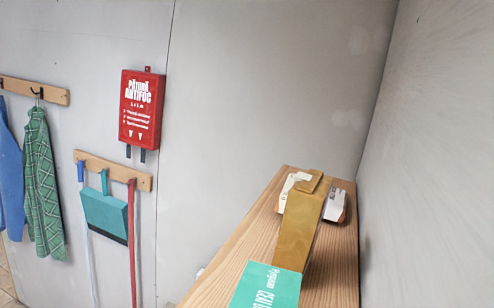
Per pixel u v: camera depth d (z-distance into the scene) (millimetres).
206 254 1143
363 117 846
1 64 1233
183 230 1143
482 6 203
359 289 414
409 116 392
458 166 202
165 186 1111
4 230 1614
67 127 1192
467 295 143
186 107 998
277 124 925
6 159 1273
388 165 461
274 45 863
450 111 241
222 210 1065
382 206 428
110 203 1126
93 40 1038
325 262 452
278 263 377
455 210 189
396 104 507
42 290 1661
